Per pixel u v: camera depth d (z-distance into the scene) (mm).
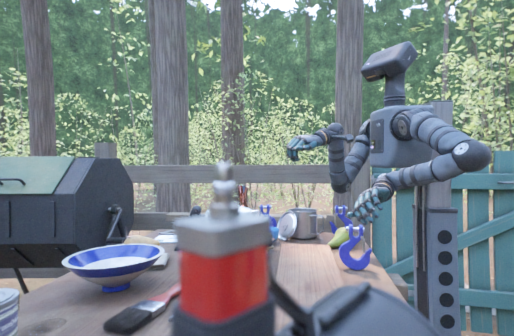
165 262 941
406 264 2184
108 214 1963
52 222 1708
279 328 566
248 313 167
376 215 985
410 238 2208
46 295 786
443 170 1012
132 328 600
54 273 2610
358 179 2200
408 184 1106
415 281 1500
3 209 1746
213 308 158
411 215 2202
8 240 1748
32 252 1793
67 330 627
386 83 1405
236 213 173
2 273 2659
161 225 2493
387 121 1336
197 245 160
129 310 650
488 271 2160
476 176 2114
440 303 1385
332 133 1374
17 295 515
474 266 2169
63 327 639
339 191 1531
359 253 1063
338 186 1522
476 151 956
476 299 2141
